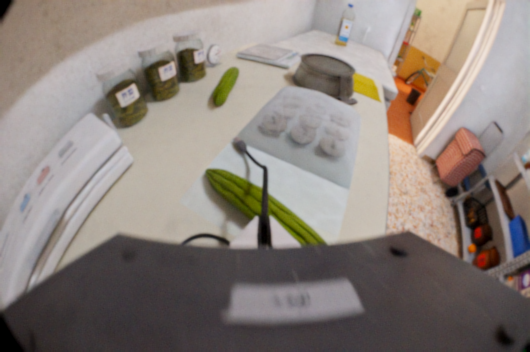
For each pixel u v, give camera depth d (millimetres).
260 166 209
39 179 104
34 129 120
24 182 111
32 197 90
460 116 1102
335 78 365
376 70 693
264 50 539
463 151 1024
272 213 175
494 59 527
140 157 243
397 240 55
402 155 1638
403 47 2862
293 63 496
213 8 403
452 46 1120
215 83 400
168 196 211
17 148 87
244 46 625
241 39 616
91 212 173
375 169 275
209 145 271
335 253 52
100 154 164
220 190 195
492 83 671
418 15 1983
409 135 1900
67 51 130
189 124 299
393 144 1730
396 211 1213
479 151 882
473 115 995
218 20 453
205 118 312
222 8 433
